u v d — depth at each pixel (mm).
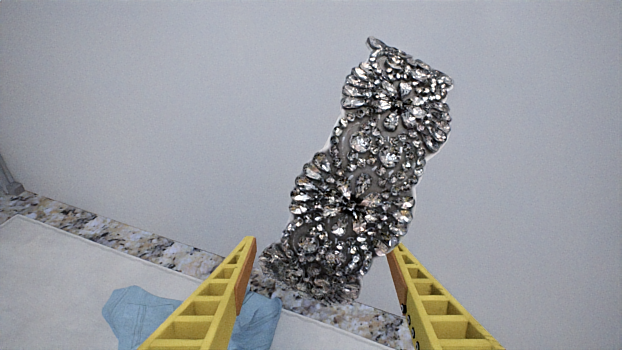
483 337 113
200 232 613
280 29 382
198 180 545
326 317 564
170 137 514
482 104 362
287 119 440
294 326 547
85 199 663
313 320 557
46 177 662
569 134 353
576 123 345
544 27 312
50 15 461
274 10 373
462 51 341
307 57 390
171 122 498
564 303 466
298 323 551
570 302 462
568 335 493
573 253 422
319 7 358
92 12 440
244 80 428
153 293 566
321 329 547
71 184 650
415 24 341
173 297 564
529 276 459
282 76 411
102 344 500
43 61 508
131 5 419
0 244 607
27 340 494
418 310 125
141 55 453
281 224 543
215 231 600
